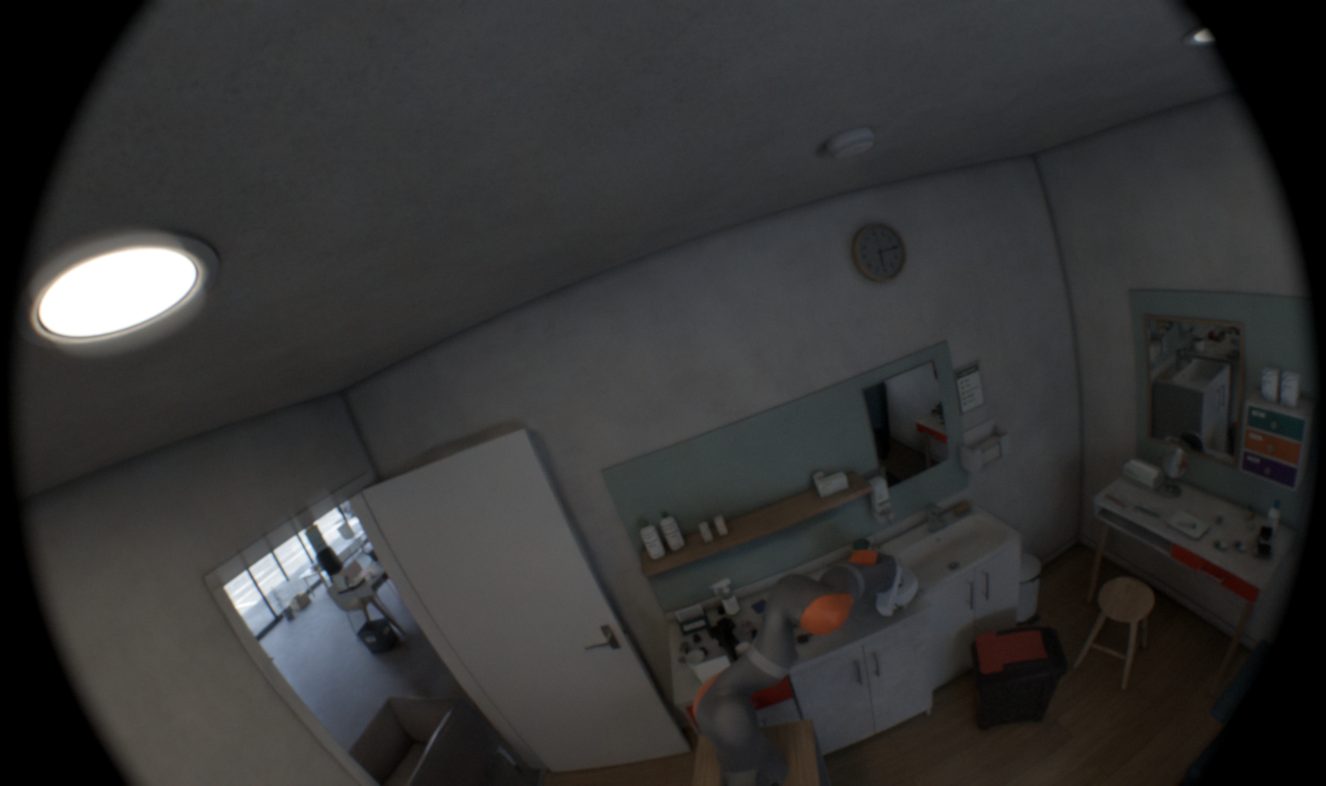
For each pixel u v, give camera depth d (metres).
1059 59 0.453
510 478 1.679
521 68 0.299
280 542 1.145
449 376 1.782
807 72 0.464
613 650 1.856
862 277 1.763
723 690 1.100
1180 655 1.012
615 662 1.872
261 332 0.568
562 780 2.018
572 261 1.277
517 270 1.095
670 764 1.978
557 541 1.736
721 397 1.843
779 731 1.292
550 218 0.773
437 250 0.671
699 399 1.841
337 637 4.482
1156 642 1.175
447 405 1.806
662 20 0.293
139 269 0.218
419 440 1.831
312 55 0.171
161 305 0.291
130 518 0.612
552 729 1.988
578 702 1.936
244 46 0.129
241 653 0.817
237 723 0.681
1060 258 1.762
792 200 1.504
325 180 0.313
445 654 1.931
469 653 1.876
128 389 0.383
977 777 1.223
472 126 0.359
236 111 0.169
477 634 1.848
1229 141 0.573
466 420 1.822
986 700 1.363
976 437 1.925
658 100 0.451
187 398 0.606
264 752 0.709
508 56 0.276
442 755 1.671
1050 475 2.007
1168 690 0.930
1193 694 0.808
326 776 0.858
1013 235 1.736
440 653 1.930
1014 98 0.682
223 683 0.707
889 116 0.722
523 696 1.933
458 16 0.208
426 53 0.229
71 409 0.280
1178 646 1.057
